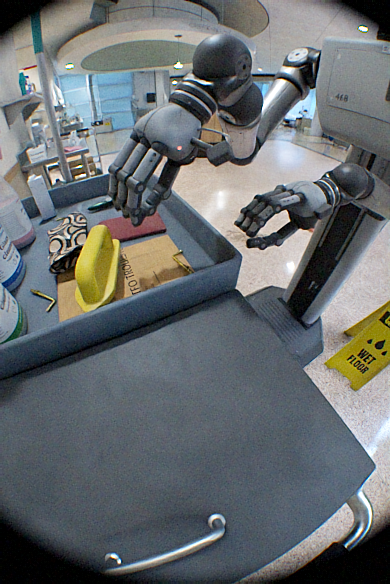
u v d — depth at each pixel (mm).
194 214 387
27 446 154
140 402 206
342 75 303
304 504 128
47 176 1667
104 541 101
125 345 254
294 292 1021
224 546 105
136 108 5947
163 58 3947
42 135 1360
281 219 2268
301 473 151
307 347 938
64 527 103
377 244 2044
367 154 481
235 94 219
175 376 229
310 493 135
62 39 2190
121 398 208
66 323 216
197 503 137
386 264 1793
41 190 449
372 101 284
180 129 204
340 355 1020
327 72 328
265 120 457
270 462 163
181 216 448
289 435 180
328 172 332
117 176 230
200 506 135
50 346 222
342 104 348
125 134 6645
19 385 201
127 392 213
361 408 903
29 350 208
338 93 339
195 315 289
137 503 134
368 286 1568
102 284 287
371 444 752
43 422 177
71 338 232
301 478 147
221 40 153
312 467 154
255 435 183
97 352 245
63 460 153
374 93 269
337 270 746
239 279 1601
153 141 205
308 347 938
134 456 166
